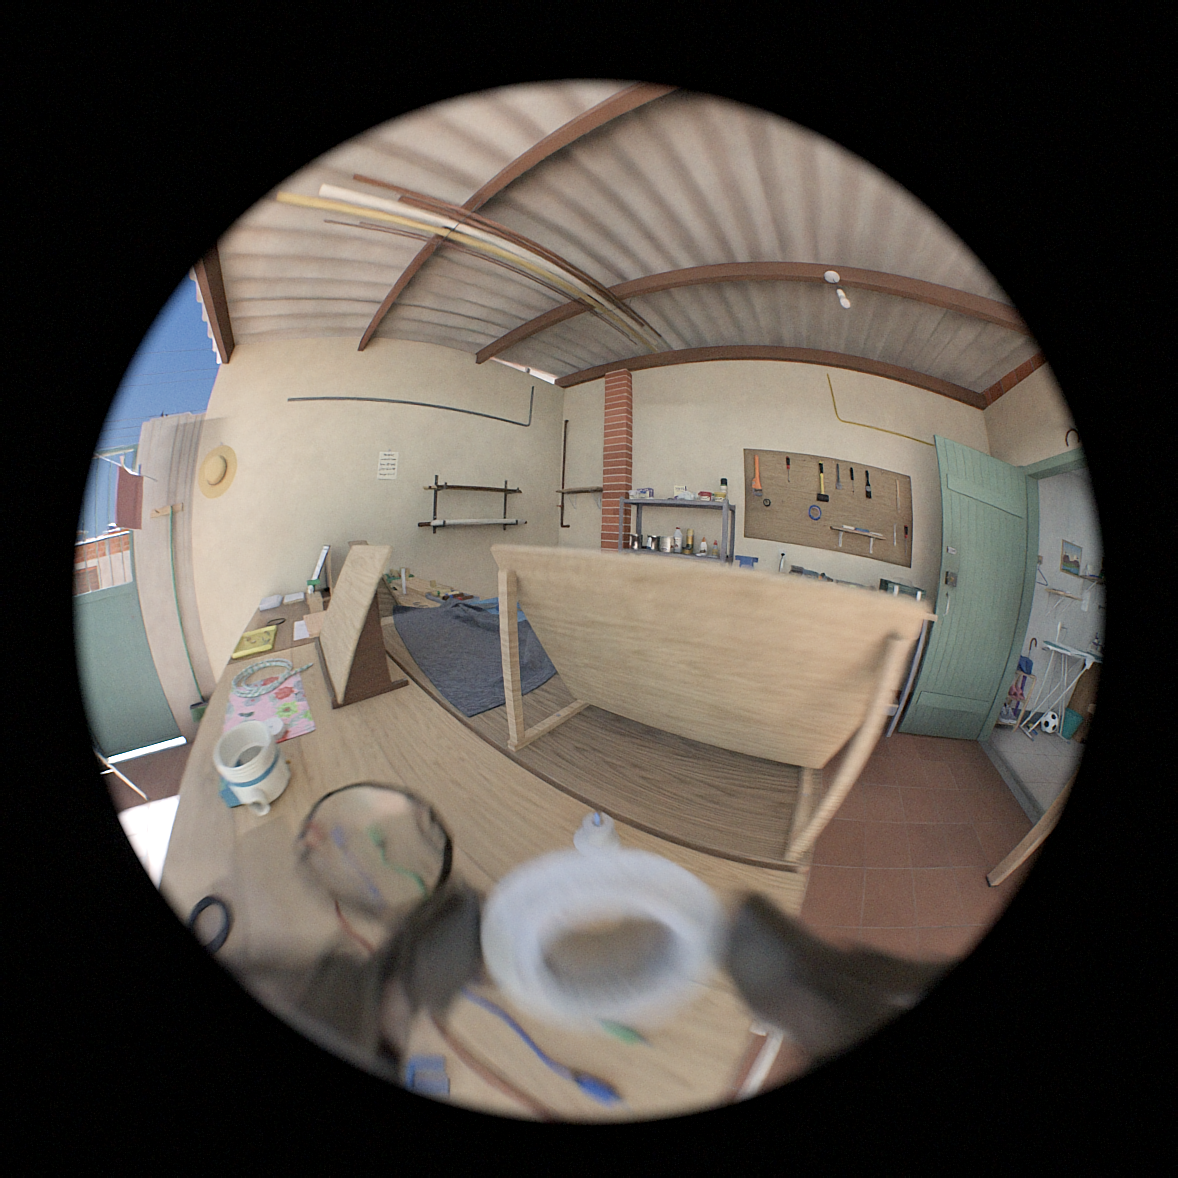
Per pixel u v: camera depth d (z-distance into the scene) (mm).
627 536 2804
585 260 906
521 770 366
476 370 2050
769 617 210
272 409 773
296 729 304
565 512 3242
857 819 698
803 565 1971
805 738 274
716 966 84
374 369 1322
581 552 285
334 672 458
